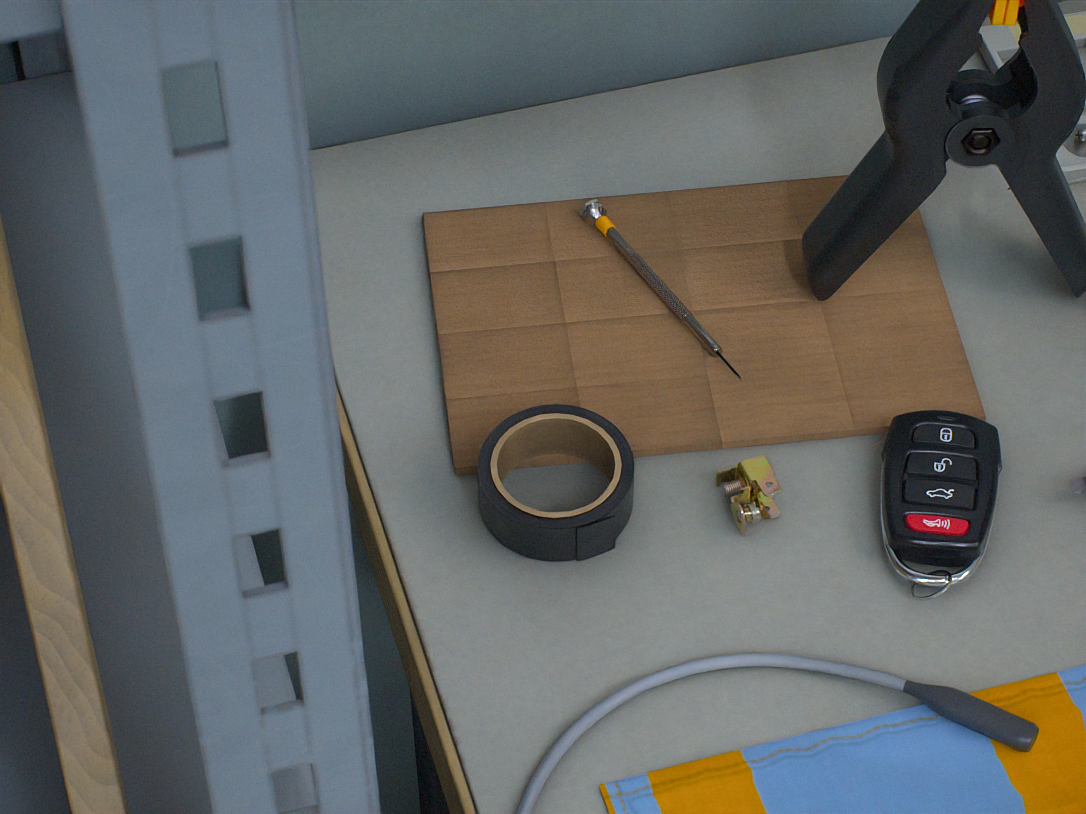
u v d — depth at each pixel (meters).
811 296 0.905
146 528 0.760
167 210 0.433
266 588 0.510
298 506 0.494
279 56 0.417
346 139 0.987
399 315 0.907
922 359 0.882
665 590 0.819
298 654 0.525
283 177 0.435
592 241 0.926
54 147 0.880
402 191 0.952
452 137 0.972
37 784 0.698
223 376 0.464
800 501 0.844
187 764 0.701
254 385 0.468
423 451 0.862
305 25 0.943
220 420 1.074
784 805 0.760
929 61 0.823
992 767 0.768
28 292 0.830
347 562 0.509
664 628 0.808
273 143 0.430
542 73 0.991
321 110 0.973
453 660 0.801
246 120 0.425
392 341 0.898
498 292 0.908
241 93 0.420
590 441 0.843
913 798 0.761
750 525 0.837
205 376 0.463
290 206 0.440
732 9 0.995
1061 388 0.877
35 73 0.907
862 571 0.823
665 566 0.826
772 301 0.903
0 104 0.896
